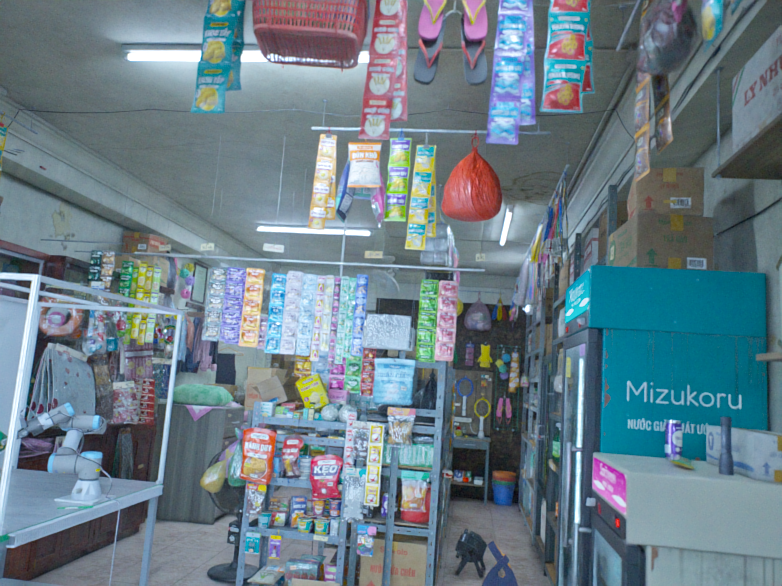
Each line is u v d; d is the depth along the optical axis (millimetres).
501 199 3134
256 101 3429
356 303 3683
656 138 1916
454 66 2894
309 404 3954
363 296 3685
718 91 2195
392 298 8602
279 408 3920
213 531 5595
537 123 3452
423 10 1781
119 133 4068
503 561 4301
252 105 3485
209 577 4378
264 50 1869
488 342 8360
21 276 2383
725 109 2506
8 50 3050
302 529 3724
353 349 3641
